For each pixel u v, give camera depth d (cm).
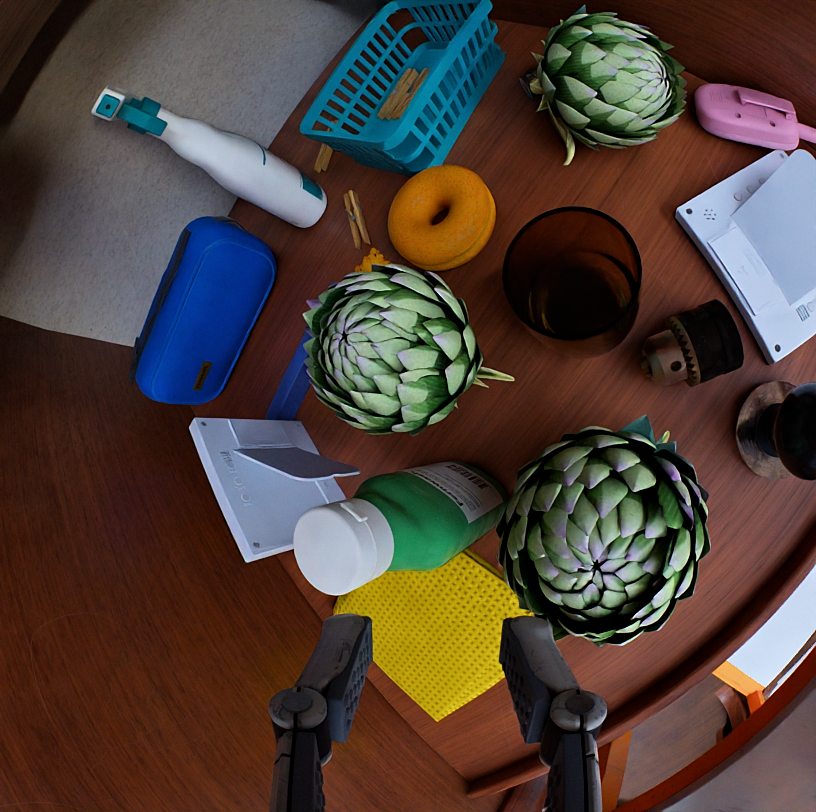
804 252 14.9
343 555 14.3
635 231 24.2
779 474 17.2
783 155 16.0
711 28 13.6
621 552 12.8
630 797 72.8
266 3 38.3
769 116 14.6
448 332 20.3
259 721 23.1
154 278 51.6
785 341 17.2
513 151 29.5
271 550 25.3
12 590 16.9
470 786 25.5
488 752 25.6
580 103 19.6
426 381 20.2
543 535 15.6
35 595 18.4
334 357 20.9
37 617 17.2
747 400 18.9
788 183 14.2
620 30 14.8
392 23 39.1
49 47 20.4
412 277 20.6
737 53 13.9
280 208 36.6
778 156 16.3
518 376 28.3
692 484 13.9
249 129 50.0
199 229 34.2
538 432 27.2
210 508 40.0
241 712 23.0
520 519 16.3
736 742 13.5
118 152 38.1
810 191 12.8
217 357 41.3
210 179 50.3
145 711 17.9
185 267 34.7
